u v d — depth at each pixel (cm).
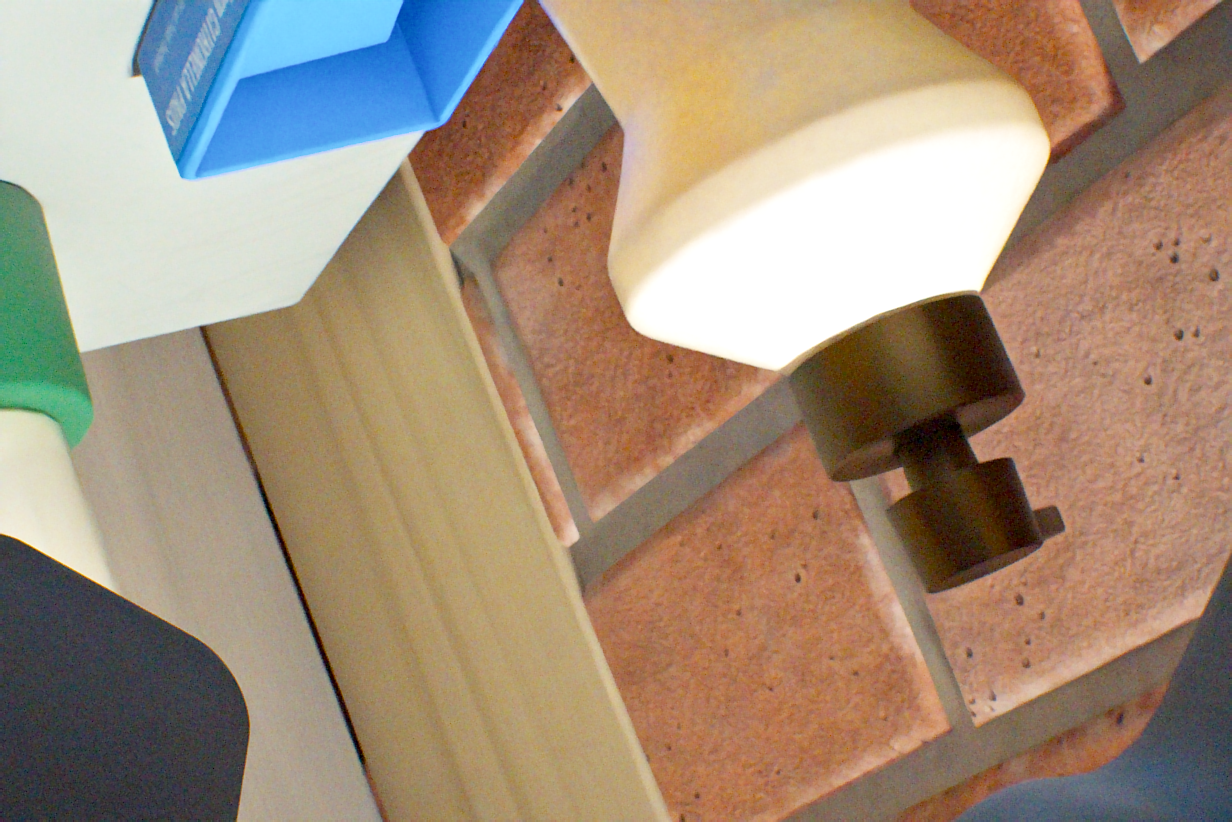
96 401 79.8
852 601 54.4
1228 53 41.7
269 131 51.8
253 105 51.9
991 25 46.3
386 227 69.0
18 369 52.9
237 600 79.2
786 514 55.8
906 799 54.6
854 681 55.0
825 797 57.3
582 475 63.3
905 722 53.7
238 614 79.0
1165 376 44.2
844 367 35.8
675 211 35.2
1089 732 48.4
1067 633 48.2
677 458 59.6
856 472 37.2
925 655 52.9
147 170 57.7
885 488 52.2
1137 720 47.0
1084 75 44.5
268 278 67.9
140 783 14.2
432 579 71.5
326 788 78.0
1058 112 45.3
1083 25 44.5
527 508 65.7
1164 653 46.4
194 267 64.9
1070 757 49.0
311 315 74.5
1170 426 44.4
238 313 69.7
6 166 54.4
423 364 69.0
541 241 62.4
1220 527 43.9
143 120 54.9
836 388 35.9
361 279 71.1
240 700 15.1
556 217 61.5
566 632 65.4
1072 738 48.9
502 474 66.4
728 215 34.7
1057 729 49.6
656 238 35.5
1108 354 45.4
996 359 36.0
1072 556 47.5
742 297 35.7
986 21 46.4
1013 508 35.7
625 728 63.9
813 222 34.7
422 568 71.9
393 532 73.0
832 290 35.4
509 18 49.4
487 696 70.2
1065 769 49.2
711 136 35.1
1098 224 44.8
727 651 59.2
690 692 61.1
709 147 35.0
